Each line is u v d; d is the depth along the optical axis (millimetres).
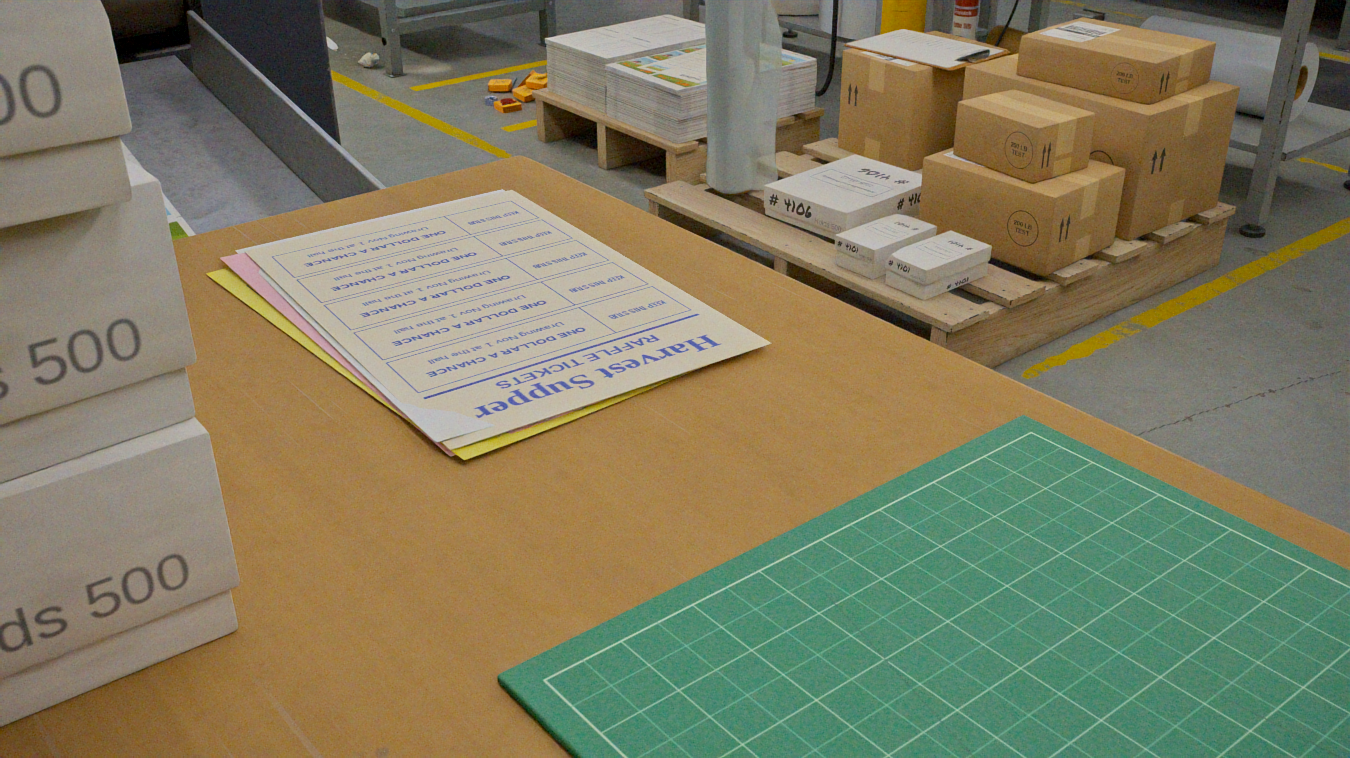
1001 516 411
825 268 2537
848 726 330
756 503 424
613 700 339
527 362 504
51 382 312
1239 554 392
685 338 521
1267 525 410
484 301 554
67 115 280
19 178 281
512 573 392
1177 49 2619
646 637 361
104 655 346
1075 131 2491
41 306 304
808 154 3190
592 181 3396
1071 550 395
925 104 2960
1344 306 2691
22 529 317
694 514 419
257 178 984
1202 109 2624
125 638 348
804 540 400
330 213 656
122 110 286
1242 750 321
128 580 339
